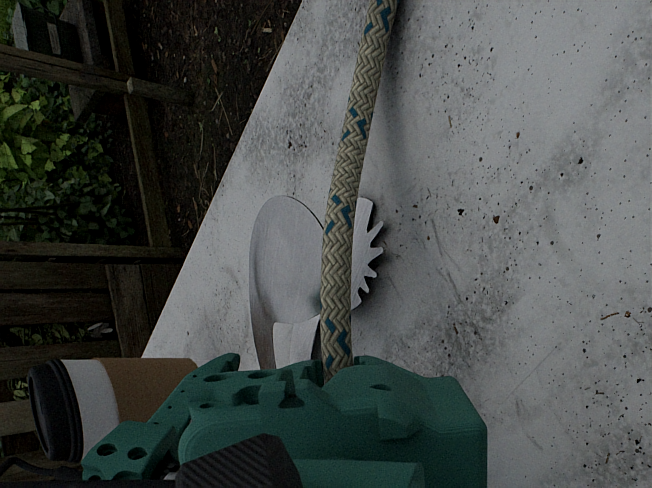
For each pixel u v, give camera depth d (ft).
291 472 0.212
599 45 0.550
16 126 7.730
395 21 0.733
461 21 0.660
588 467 0.639
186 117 6.500
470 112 0.672
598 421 0.620
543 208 0.624
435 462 0.395
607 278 0.584
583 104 0.571
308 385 0.362
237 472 0.200
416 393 0.426
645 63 0.522
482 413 0.740
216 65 5.828
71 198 7.651
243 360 1.202
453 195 0.713
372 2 0.702
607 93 0.552
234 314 1.196
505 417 0.713
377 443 0.379
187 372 1.206
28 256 6.111
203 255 1.254
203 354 1.345
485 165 0.670
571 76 0.575
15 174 7.956
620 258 0.571
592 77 0.560
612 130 0.555
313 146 0.902
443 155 0.713
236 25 5.433
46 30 6.727
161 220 7.051
